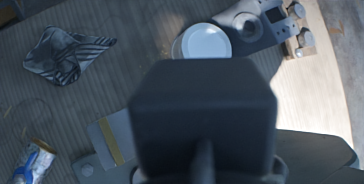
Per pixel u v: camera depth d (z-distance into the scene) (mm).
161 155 57
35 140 245
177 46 277
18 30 212
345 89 1593
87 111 276
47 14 223
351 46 1557
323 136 178
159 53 295
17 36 214
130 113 51
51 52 232
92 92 274
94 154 276
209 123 52
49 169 247
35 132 254
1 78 219
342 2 1451
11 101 233
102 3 249
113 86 282
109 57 271
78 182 276
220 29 278
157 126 52
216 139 54
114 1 254
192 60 71
